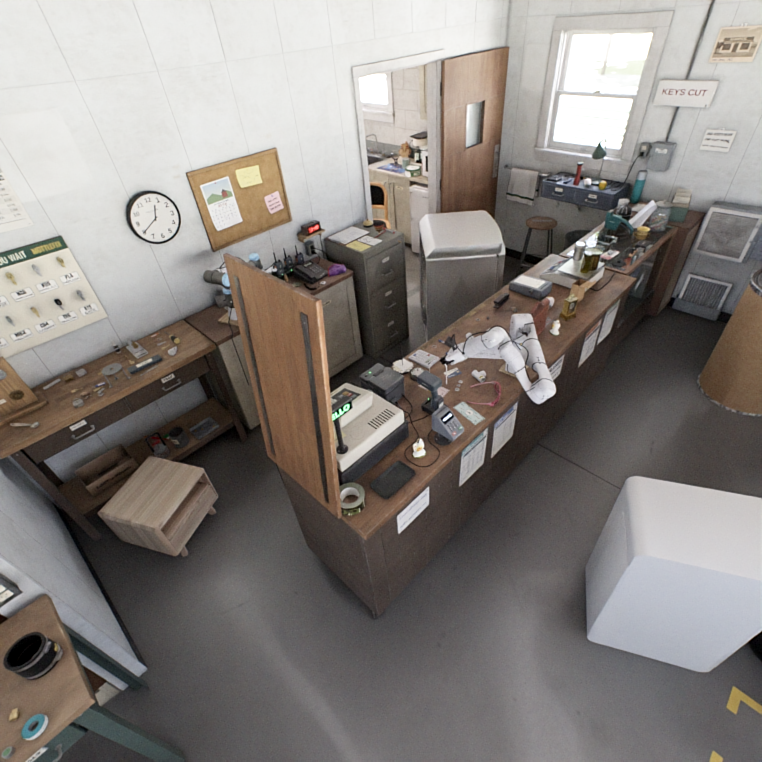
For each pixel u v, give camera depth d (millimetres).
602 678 2115
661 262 3841
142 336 2931
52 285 2451
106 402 2493
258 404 1857
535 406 2698
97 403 2460
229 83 2673
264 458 3270
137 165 2511
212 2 2453
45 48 2082
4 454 2244
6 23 1977
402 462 1976
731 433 3174
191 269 2978
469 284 3707
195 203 2818
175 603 2508
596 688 2087
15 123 2111
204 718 2098
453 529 2563
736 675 2101
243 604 2480
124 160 2458
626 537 1813
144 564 2697
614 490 2881
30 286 2385
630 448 3129
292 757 1969
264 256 3336
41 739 1337
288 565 2636
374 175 5484
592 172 4291
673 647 2028
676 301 4286
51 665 1466
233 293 1561
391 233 3643
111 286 2673
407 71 5112
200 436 3141
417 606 2414
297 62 2909
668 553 1649
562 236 4833
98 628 1965
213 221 2935
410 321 4502
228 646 2322
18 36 2013
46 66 2106
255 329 1562
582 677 2122
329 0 2894
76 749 2054
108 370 2509
